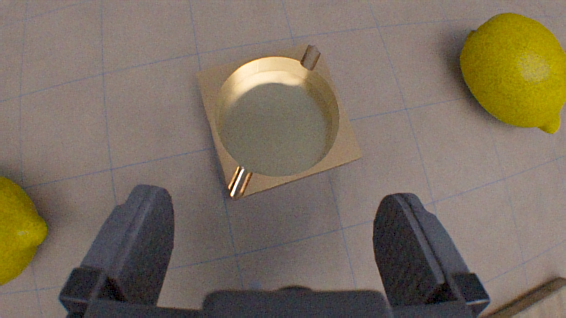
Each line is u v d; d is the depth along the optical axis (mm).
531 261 205
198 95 208
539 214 214
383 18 236
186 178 195
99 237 85
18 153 186
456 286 77
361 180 206
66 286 68
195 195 194
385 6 239
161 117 202
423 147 215
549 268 205
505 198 214
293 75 214
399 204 111
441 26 241
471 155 218
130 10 217
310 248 193
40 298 168
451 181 212
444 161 215
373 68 225
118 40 211
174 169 196
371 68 225
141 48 211
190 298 180
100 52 208
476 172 216
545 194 219
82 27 210
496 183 216
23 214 142
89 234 181
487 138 223
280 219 196
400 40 233
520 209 213
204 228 190
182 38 216
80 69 203
